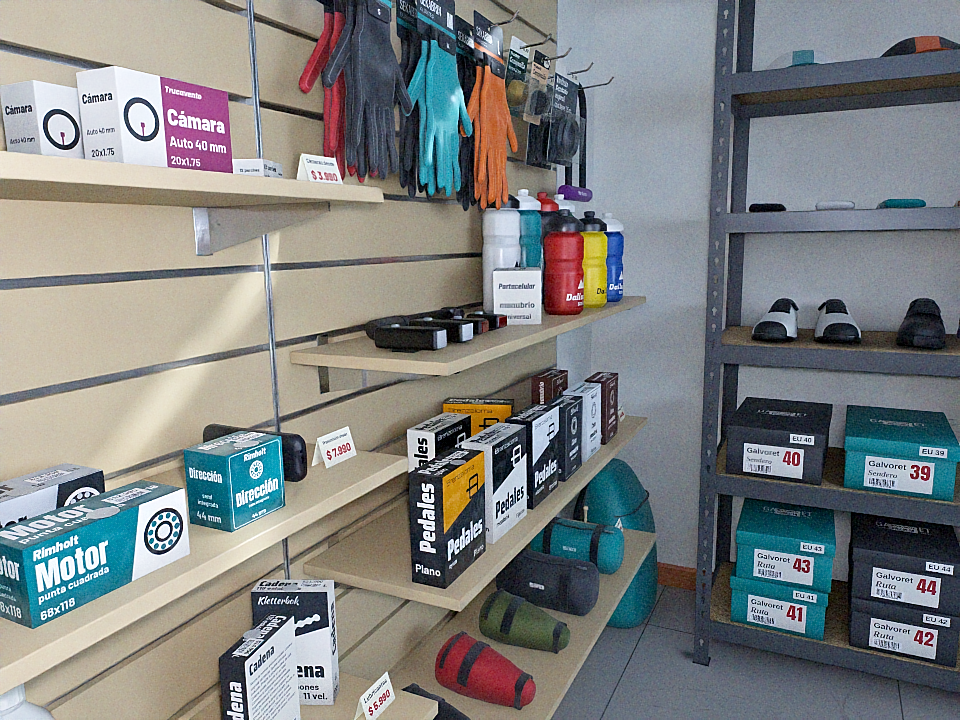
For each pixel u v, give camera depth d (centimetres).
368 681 89.5
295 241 94.9
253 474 63.0
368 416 112.5
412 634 129.1
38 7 63.1
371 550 103.9
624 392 219.5
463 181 117.2
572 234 131.0
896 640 162.3
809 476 164.8
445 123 104.3
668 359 212.0
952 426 182.7
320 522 103.2
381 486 117.0
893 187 180.1
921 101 172.2
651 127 203.6
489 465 103.5
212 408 83.8
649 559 198.6
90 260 68.9
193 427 81.4
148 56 73.3
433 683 121.5
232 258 85.1
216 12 80.8
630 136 206.6
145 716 77.9
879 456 158.1
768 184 192.6
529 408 124.9
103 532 50.2
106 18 68.9
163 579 52.8
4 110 55.9
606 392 152.7
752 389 202.8
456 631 137.5
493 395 155.3
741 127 191.7
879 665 162.6
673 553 220.8
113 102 50.6
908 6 172.9
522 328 115.3
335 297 103.2
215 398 84.1
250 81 86.0
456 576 94.7
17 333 63.1
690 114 198.5
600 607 145.5
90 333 69.4
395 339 92.3
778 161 190.7
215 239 79.9
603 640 192.5
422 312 116.3
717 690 170.6
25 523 49.5
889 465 157.4
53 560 47.1
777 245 194.0
